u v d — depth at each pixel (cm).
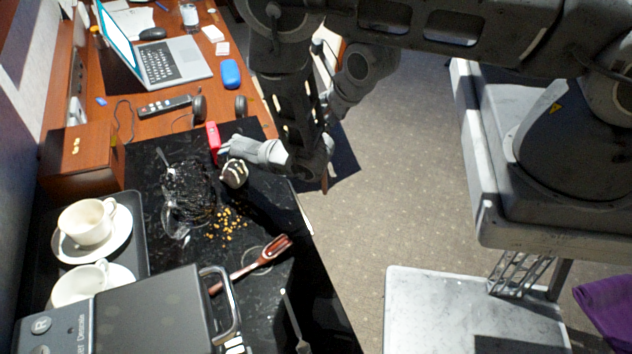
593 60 36.3
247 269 71.8
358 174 210.1
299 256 75.0
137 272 71.8
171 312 40.1
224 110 125.4
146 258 71.7
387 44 40.7
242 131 101.1
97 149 82.3
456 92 71.8
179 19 171.2
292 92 51.1
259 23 41.4
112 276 69.2
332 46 151.7
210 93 132.0
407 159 218.6
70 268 72.2
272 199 85.0
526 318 136.3
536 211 45.3
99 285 67.8
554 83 47.6
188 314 40.0
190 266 43.8
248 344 63.4
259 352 62.5
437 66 288.6
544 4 33.8
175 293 41.6
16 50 97.8
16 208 77.2
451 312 137.6
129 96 130.4
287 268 73.2
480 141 57.8
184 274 43.1
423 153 222.1
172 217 81.4
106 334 38.5
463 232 184.0
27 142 90.0
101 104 125.8
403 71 283.3
